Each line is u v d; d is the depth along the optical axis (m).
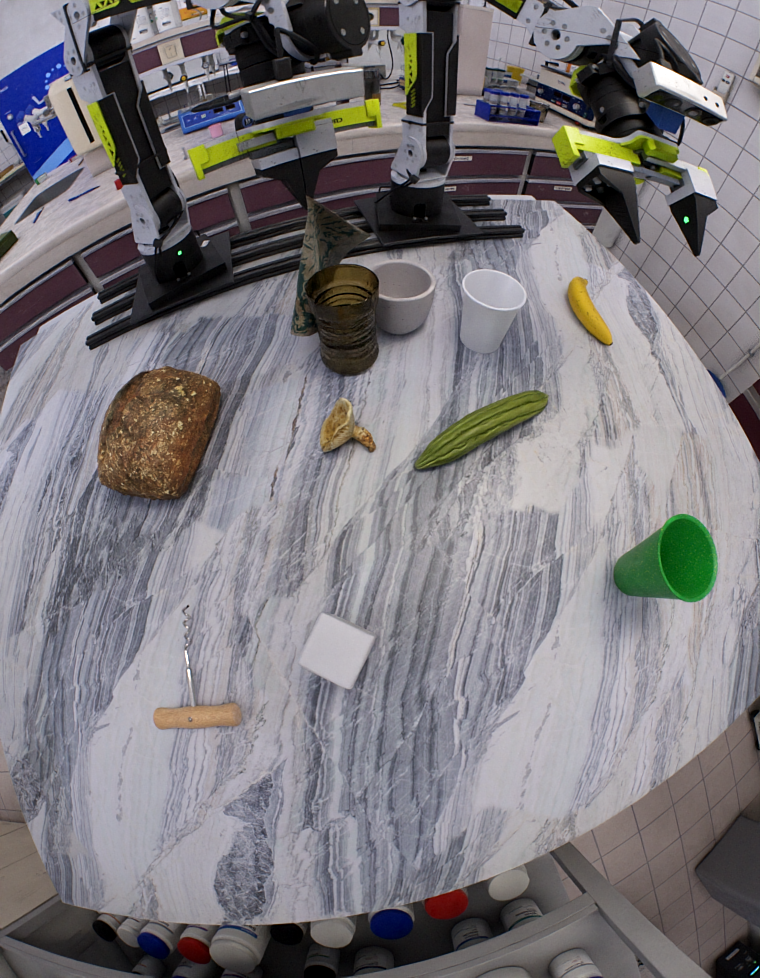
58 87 0.379
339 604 0.359
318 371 0.452
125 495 0.368
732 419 0.449
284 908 0.235
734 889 0.490
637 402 0.448
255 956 0.316
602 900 0.230
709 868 0.676
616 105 0.163
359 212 0.573
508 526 0.387
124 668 0.325
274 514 0.389
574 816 0.276
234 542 0.378
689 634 0.340
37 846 0.215
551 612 0.355
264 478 0.403
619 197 0.197
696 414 0.447
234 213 0.935
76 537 0.374
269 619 0.352
